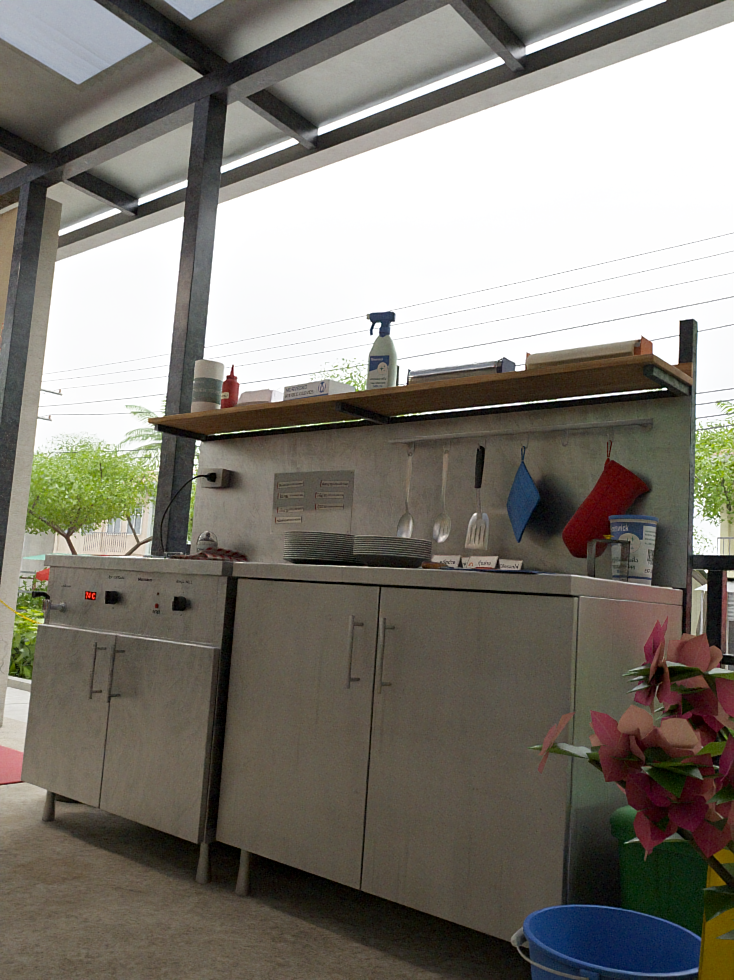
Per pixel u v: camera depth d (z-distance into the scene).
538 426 2.533
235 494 3.329
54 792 2.743
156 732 2.466
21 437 4.688
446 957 1.984
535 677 1.790
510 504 2.517
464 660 1.903
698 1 3.100
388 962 1.935
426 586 1.970
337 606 2.155
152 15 3.539
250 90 3.672
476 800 1.838
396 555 2.154
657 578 2.250
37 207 4.684
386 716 2.015
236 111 4.210
